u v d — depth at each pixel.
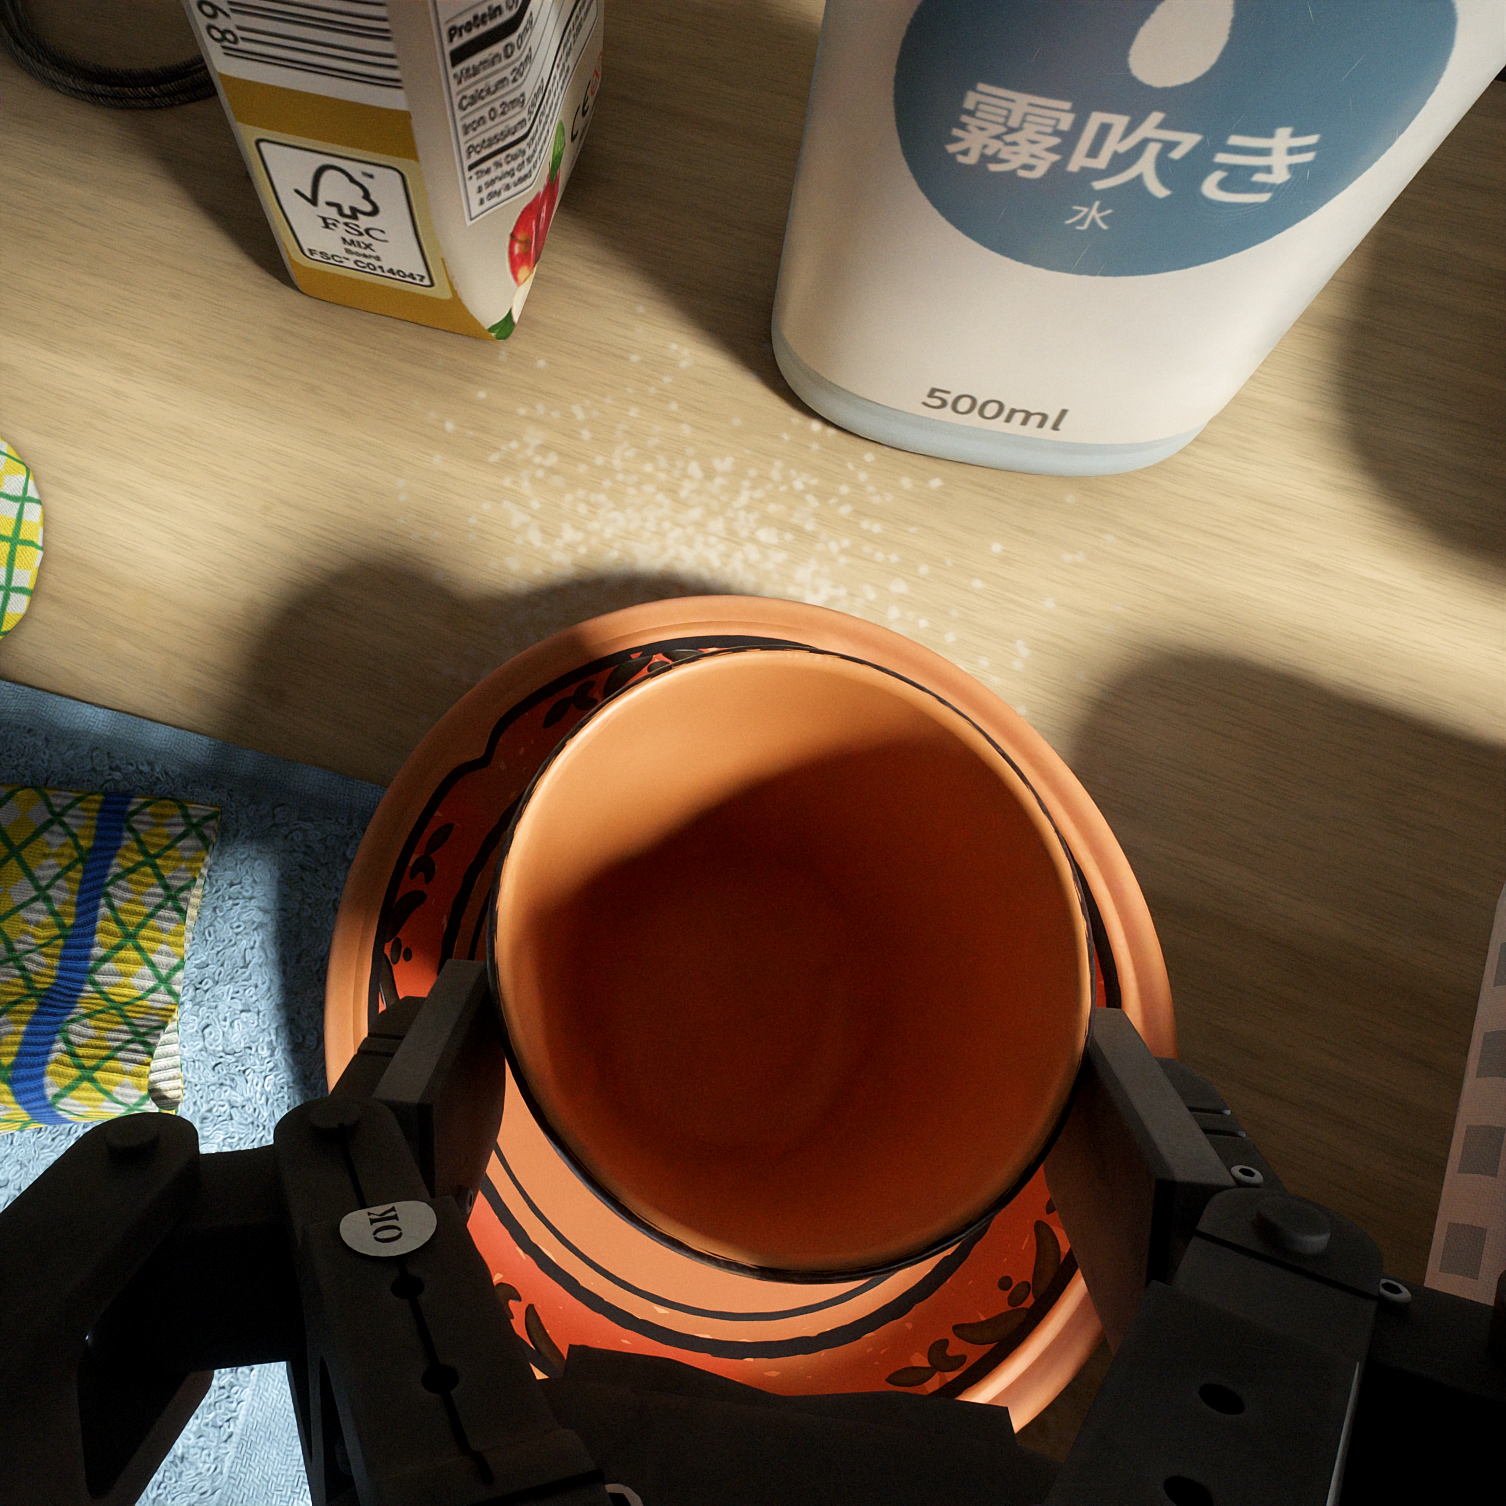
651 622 0.219
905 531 0.245
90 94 0.308
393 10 0.184
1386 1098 0.203
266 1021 0.227
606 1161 0.145
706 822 0.197
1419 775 0.218
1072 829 0.198
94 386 0.282
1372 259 0.250
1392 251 0.250
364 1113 0.118
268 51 0.200
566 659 0.219
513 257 0.245
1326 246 0.177
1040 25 0.153
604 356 0.267
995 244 0.188
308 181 0.228
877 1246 0.124
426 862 0.216
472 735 0.218
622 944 0.209
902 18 0.163
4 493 0.271
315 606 0.257
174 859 0.233
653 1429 0.081
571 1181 0.204
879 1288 0.193
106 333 0.287
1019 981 0.146
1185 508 0.239
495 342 0.272
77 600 0.265
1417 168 0.168
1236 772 0.222
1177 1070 0.132
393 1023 0.147
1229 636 0.230
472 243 0.235
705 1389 0.086
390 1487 0.067
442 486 0.262
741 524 0.250
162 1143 0.114
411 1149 0.121
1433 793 0.217
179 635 0.259
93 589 0.266
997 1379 0.176
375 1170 0.109
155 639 0.260
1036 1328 0.178
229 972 0.231
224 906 0.235
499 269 0.246
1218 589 0.233
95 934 0.229
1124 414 0.217
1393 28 0.141
